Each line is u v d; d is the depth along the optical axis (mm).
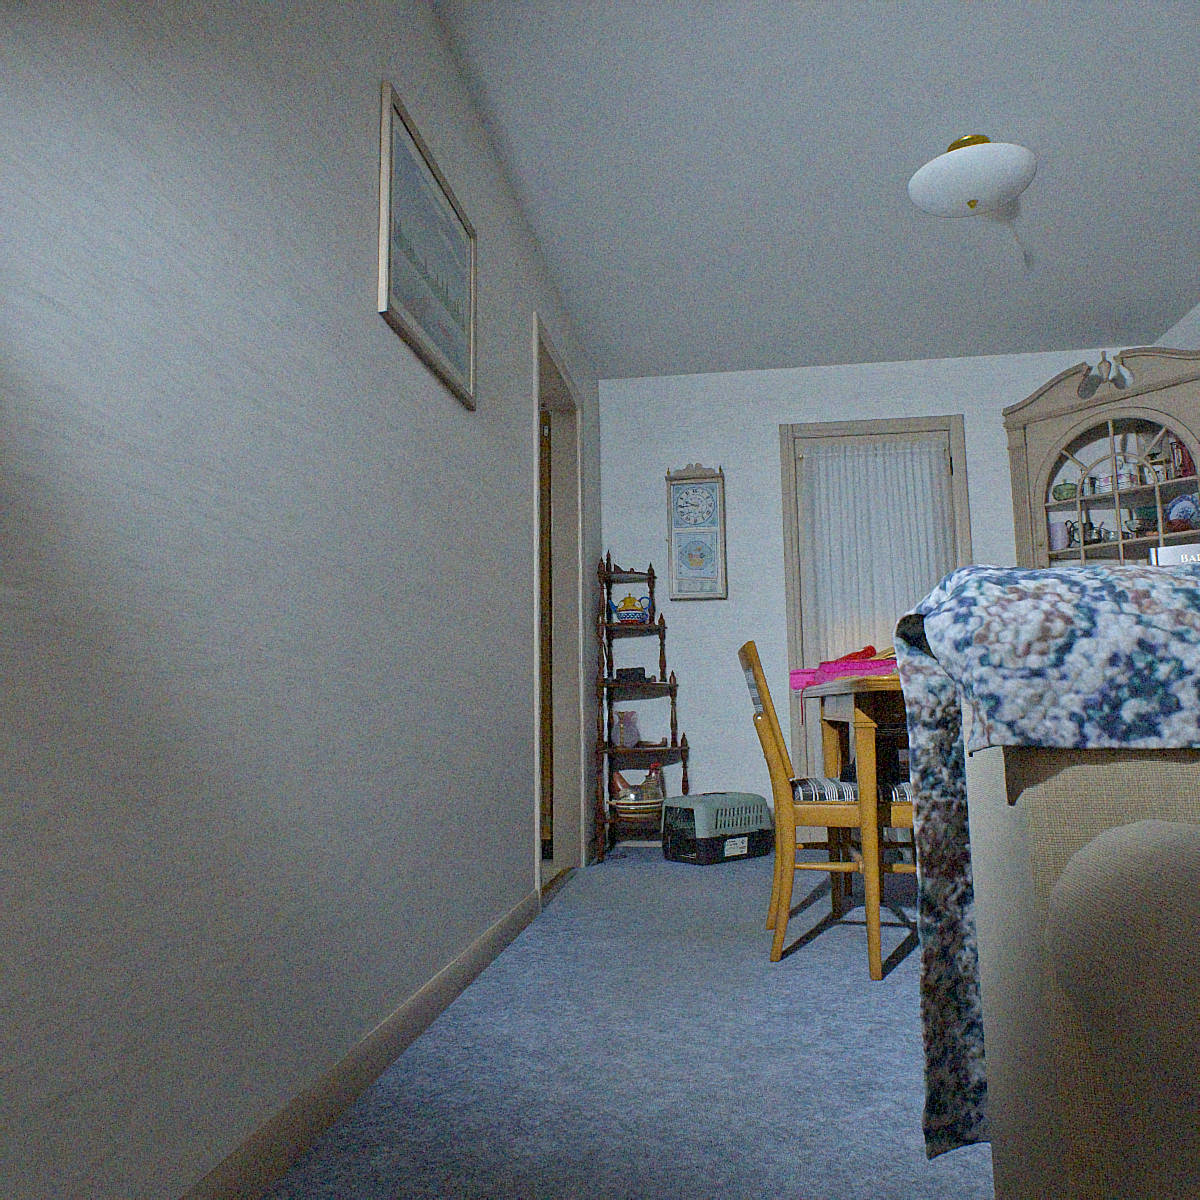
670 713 4691
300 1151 1440
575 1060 1820
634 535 4828
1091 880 629
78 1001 995
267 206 1457
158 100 1185
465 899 2358
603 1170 1385
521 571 3074
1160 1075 498
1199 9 2359
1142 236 3508
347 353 1742
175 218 1214
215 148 1314
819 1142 1463
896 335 4416
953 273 3788
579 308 4068
